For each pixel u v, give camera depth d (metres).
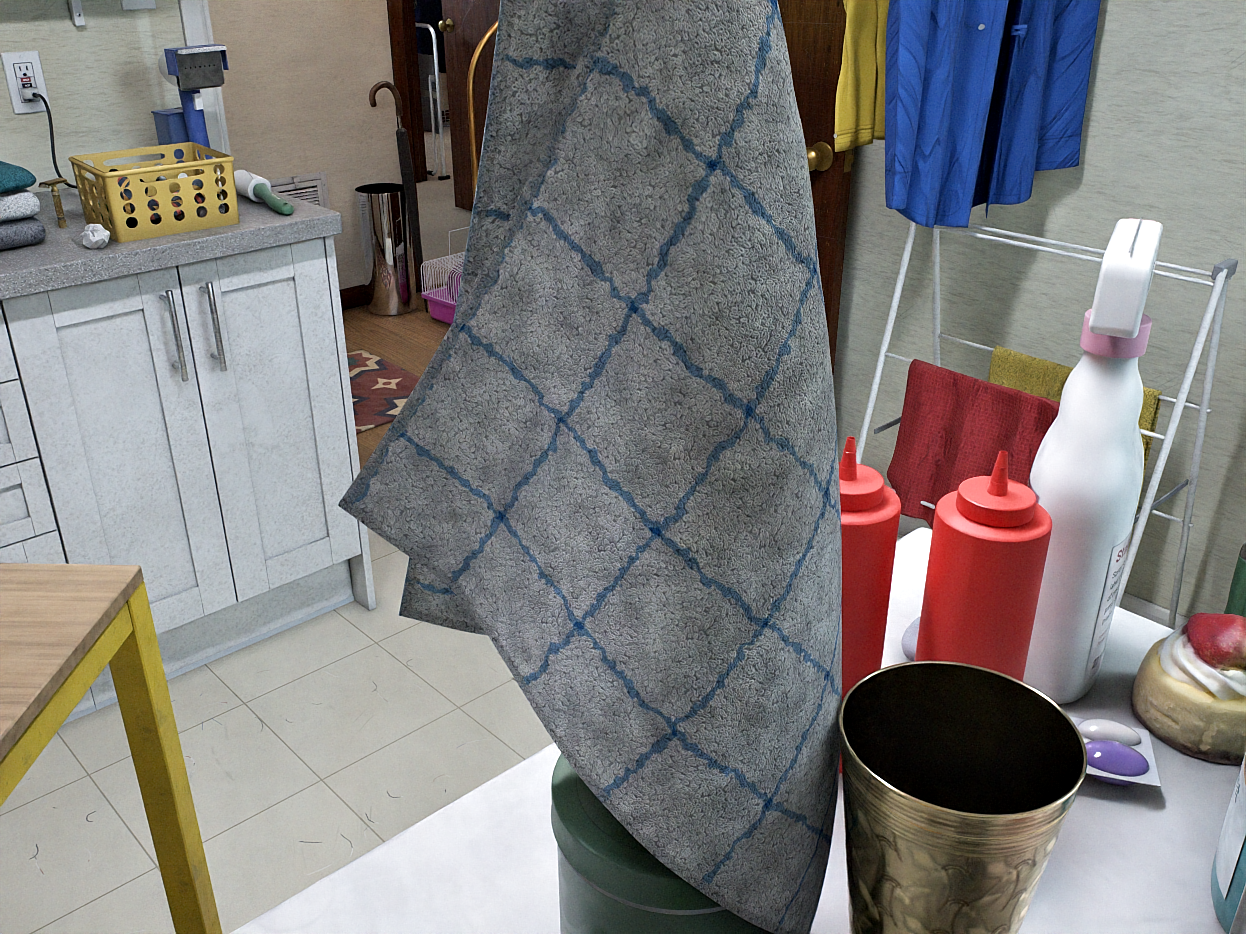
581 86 0.326
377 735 2.158
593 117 0.327
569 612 0.379
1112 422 0.608
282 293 2.153
